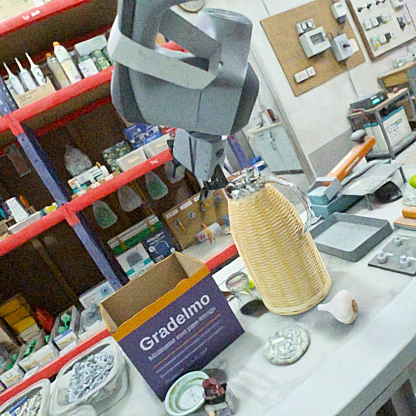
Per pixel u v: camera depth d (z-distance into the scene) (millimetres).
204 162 552
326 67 3318
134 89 338
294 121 3224
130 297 744
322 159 3373
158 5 228
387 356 434
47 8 1698
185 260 744
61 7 1725
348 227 846
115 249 2422
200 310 618
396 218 767
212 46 336
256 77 381
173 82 332
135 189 2572
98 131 2627
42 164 1752
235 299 803
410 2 3786
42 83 1774
